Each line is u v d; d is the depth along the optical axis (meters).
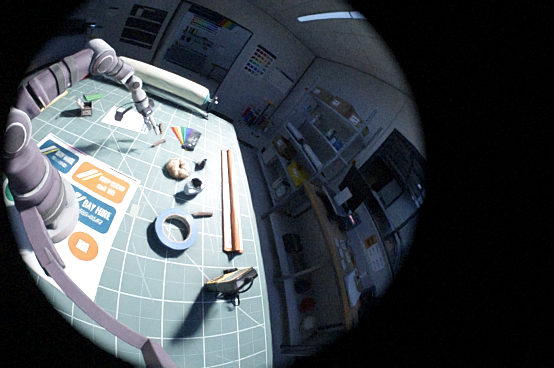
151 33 1.988
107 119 0.512
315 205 1.246
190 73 5.760
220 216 0.497
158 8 1.721
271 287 1.250
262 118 3.239
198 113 0.958
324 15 0.865
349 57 1.332
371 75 1.165
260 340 0.227
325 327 0.739
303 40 2.082
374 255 0.795
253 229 0.526
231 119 3.644
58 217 0.194
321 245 1.491
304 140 2.199
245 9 1.832
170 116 0.764
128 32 1.971
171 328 0.197
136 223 0.341
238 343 0.210
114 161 0.420
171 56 5.612
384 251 0.694
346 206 1.339
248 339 0.225
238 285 0.227
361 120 1.175
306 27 1.511
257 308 0.309
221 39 5.654
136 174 0.437
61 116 0.380
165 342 0.164
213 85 5.974
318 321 0.898
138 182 0.423
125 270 0.249
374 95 1.162
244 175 0.735
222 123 1.037
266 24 2.036
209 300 0.286
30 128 0.095
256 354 0.186
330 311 0.869
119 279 0.227
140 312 0.197
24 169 0.095
